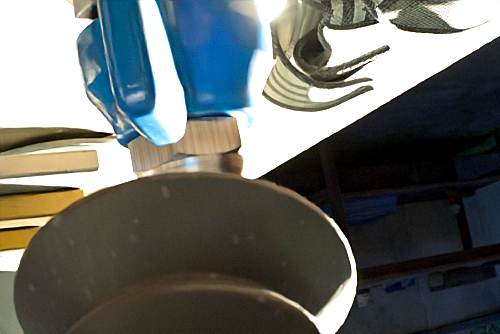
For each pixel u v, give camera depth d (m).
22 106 0.281
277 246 0.058
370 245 5.090
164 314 0.052
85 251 0.056
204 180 0.056
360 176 5.184
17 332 0.384
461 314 5.229
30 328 0.062
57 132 0.318
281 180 4.765
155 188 0.056
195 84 0.097
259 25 0.102
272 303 0.054
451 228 5.383
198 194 0.056
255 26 0.101
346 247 0.062
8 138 0.313
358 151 4.770
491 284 5.402
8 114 0.286
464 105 4.183
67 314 0.058
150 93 0.076
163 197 0.056
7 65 0.243
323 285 0.061
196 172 0.056
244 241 0.057
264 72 0.104
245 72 0.100
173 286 0.053
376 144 4.681
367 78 0.244
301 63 0.238
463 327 5.192
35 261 0.058
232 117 0.100
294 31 0.243
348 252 0.062
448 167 5.306
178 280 0.055
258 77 0.103
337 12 0.215
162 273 0.056
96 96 0.102
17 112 0.286
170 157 0.097
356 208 4.487
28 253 0.058
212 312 0.052
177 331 0.052
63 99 0.283
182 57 0.095
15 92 0.267
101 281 0.056
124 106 0.076
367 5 0.210
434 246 5.280
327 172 4.320
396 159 5.236
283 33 0.248
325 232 0.060
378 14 0.213
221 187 0.056
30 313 0.061
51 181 0.187
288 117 0.363
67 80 0.266
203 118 0.099
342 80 0.247
